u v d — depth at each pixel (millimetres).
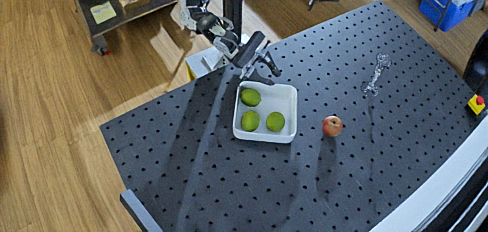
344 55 1312
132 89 2212
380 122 1145
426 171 1044
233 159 1076
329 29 1391
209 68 1690
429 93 1216
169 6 2658
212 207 992
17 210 1742
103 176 1882
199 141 1124
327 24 1408
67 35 2515
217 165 1065
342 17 1436
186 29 2508
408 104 1187
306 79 1245
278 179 1039
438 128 1129
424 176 1029
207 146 1100
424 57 1320
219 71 1265
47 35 2529
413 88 1228
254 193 1015
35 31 2567
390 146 1107
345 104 1186
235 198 1007
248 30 2497
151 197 1007
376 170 1048
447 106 1182
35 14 2696
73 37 2499
